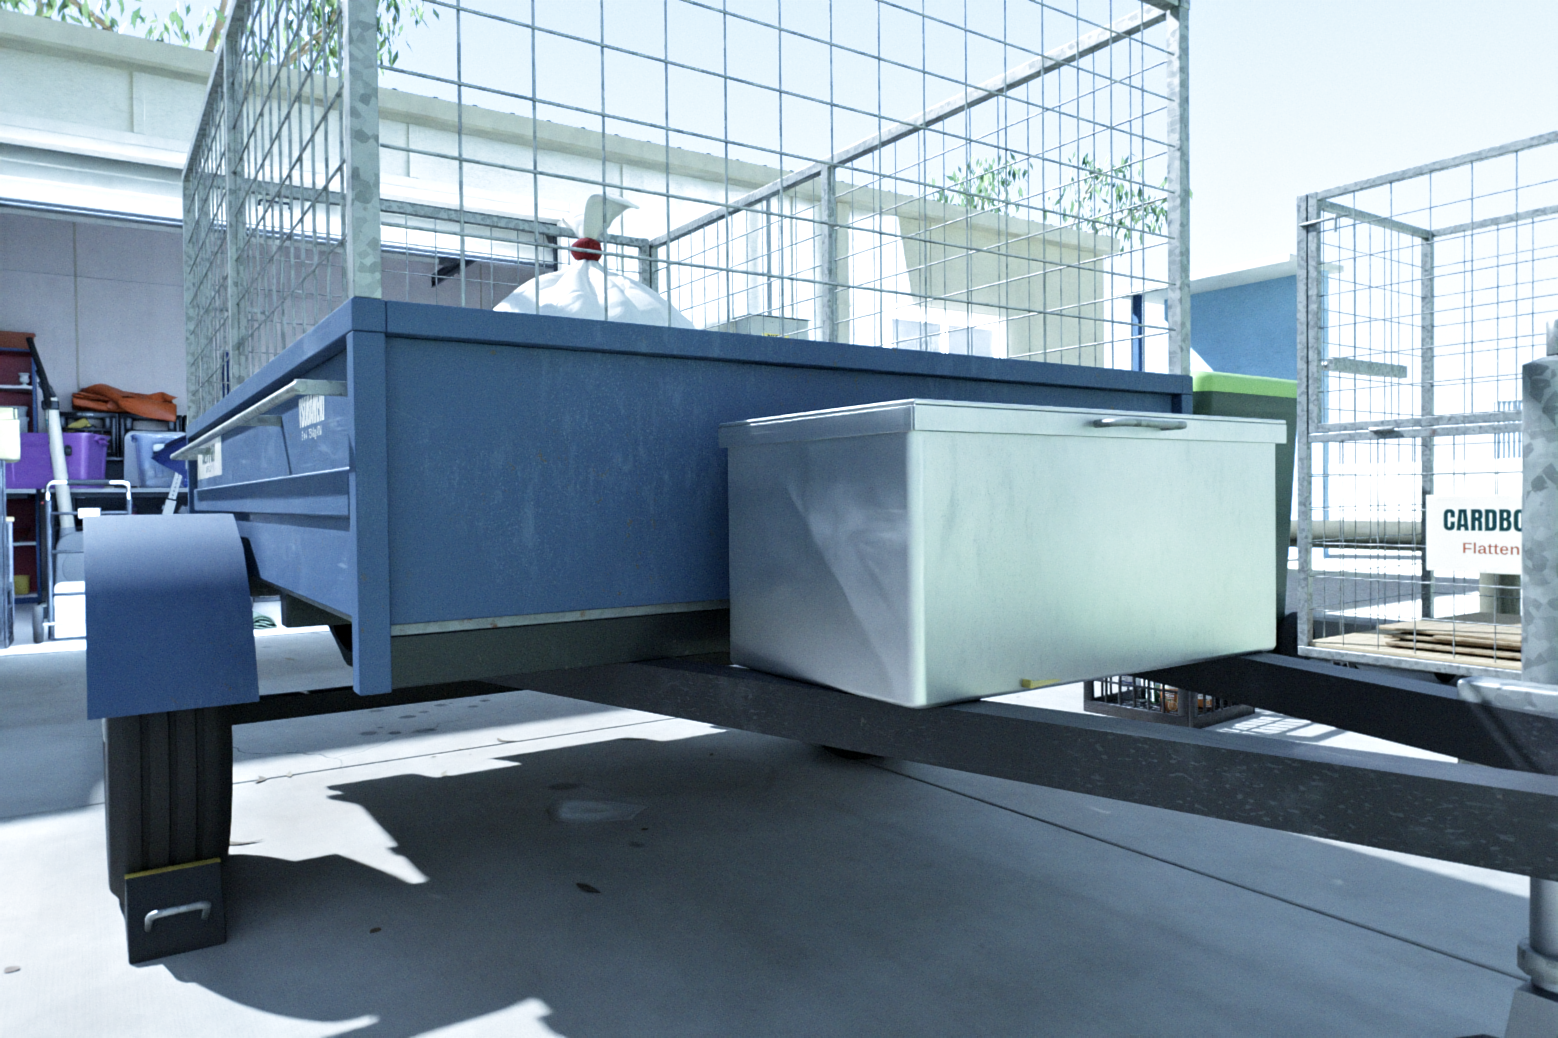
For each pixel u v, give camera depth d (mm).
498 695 3325
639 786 2253
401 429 956
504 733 2782
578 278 1282
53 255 6940
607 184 1063
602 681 1132
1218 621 1071
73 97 4439
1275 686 1046
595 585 1067
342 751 2602
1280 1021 1221
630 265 5929
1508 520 2561
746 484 1044
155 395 7102
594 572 1067
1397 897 1589
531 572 1028
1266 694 1057
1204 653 1057
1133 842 1853
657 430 1106
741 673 1029
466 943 1464
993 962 1385
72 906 1617
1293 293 9750
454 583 985
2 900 1645
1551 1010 840
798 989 1315
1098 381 1489
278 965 1402
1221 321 10372
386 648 934
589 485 1063
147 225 6433
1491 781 617
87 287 7049
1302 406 2988
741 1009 1266
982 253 7535
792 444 974
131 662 1400
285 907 1603
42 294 6908
